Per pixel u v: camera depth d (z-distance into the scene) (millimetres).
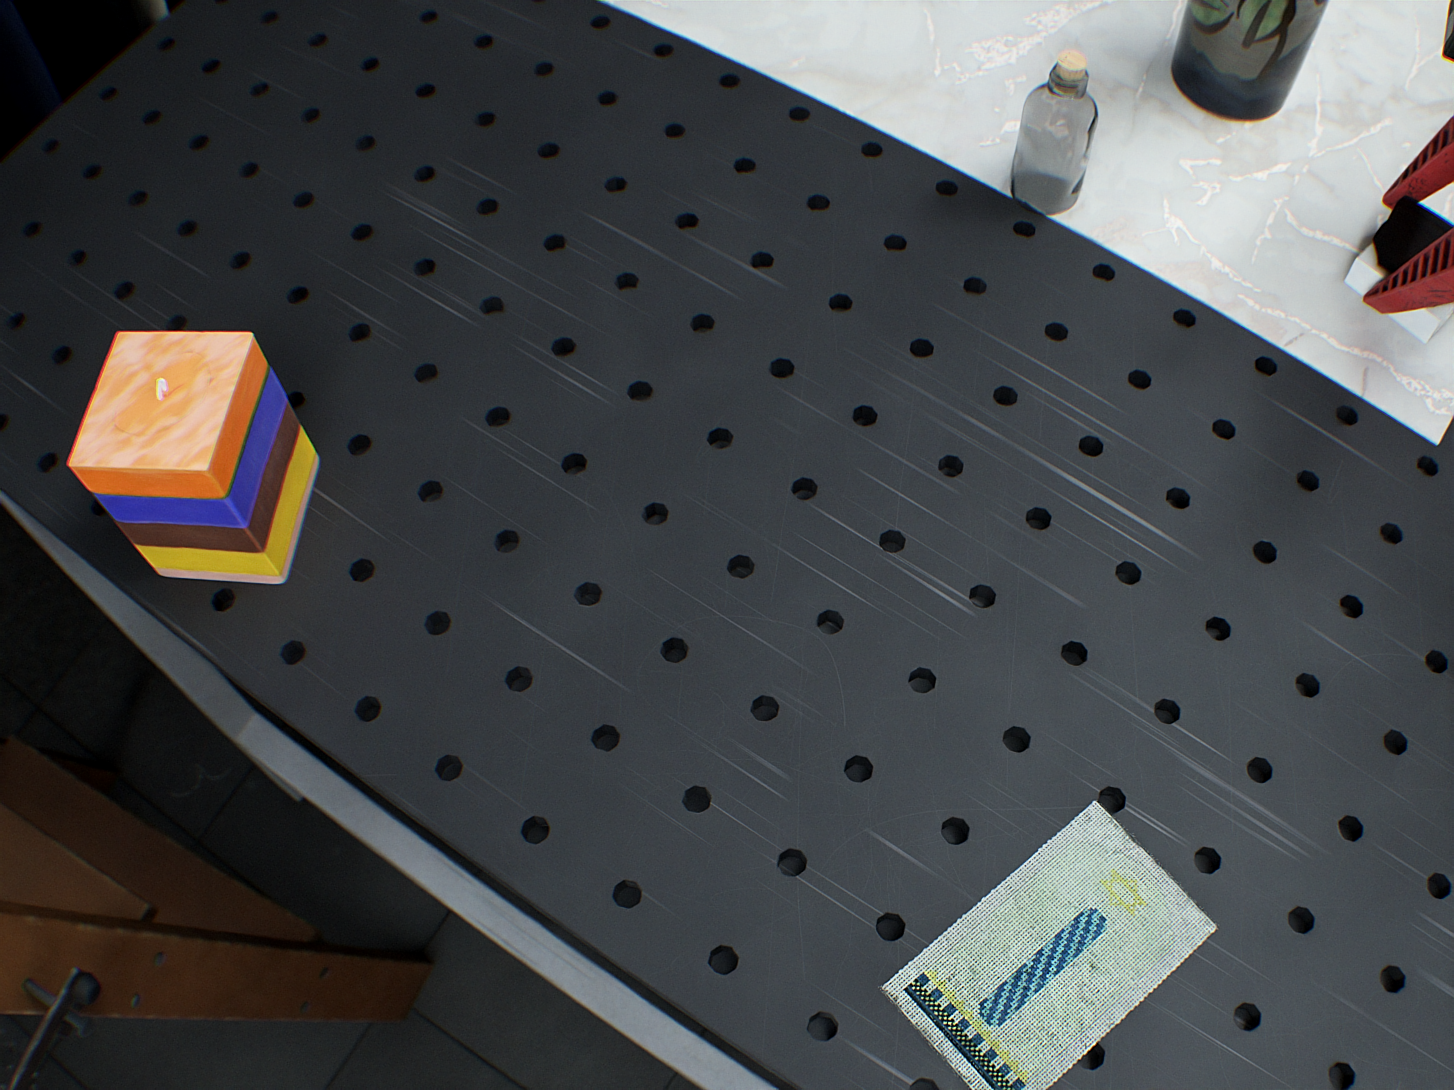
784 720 613
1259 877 609
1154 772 621
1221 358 702
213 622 603
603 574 629
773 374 687
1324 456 688
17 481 618
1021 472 667
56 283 661
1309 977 595
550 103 726
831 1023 582
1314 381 704
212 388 526
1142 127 754
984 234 716
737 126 729
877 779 608
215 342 534
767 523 645
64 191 684
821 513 649
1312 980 595
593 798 593
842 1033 569
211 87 717
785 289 692
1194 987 589
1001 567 648
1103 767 619
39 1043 739
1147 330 704
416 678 603
